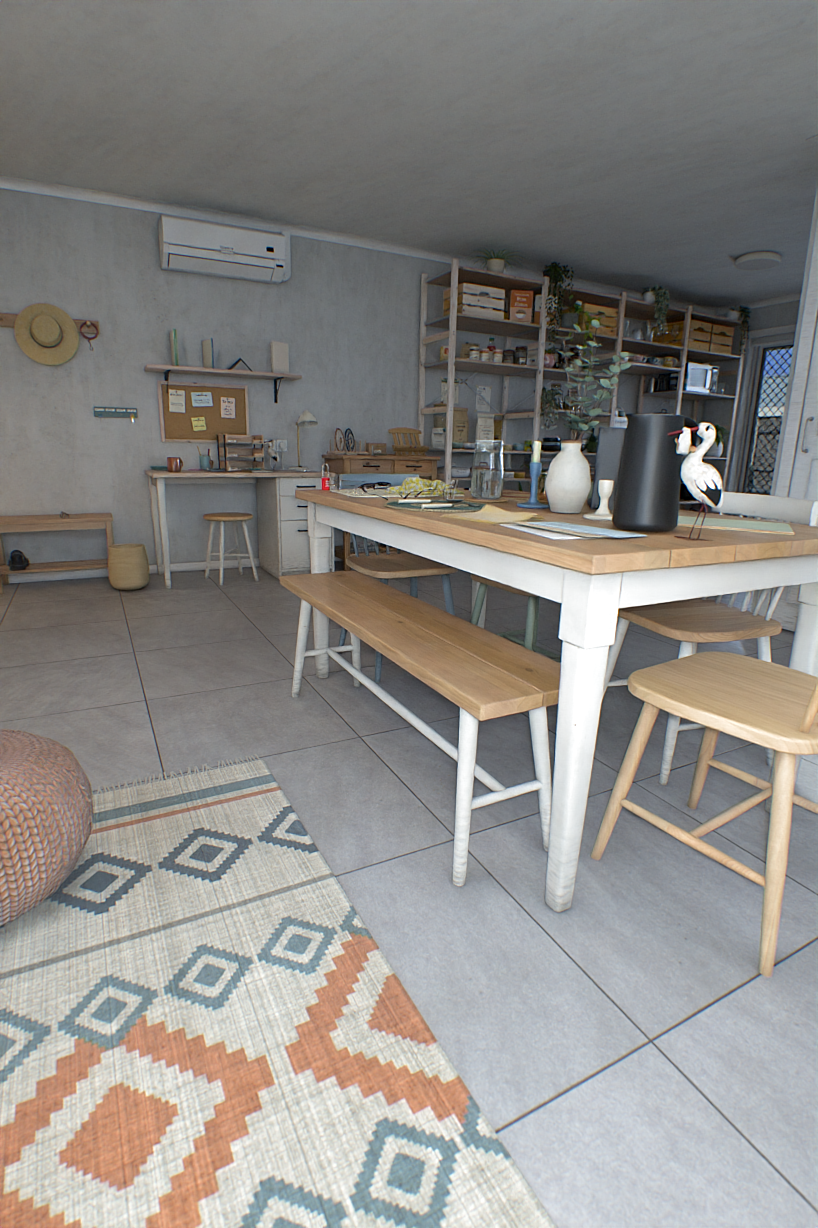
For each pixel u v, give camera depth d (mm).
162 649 2784
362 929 1176
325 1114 837
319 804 1601
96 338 3923
